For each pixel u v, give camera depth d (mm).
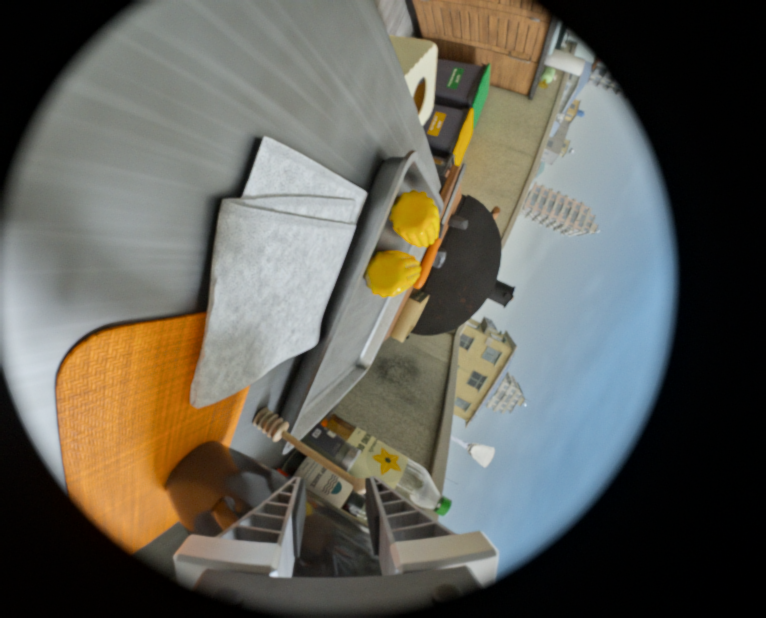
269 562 56
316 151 149
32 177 52
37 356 68
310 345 238
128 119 67
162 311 109
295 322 203
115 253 82
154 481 143
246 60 89
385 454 468
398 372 1129
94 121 60
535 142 1752
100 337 85
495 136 1865
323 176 158
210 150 96
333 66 127
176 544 209
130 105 66
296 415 261
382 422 776
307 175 145
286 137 126
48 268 64
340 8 109
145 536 154
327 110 140
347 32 122
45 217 59
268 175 121
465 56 1648
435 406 968
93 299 81
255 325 156
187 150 88
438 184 465
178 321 116
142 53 61
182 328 120
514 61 1460
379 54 153
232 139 102
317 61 117
